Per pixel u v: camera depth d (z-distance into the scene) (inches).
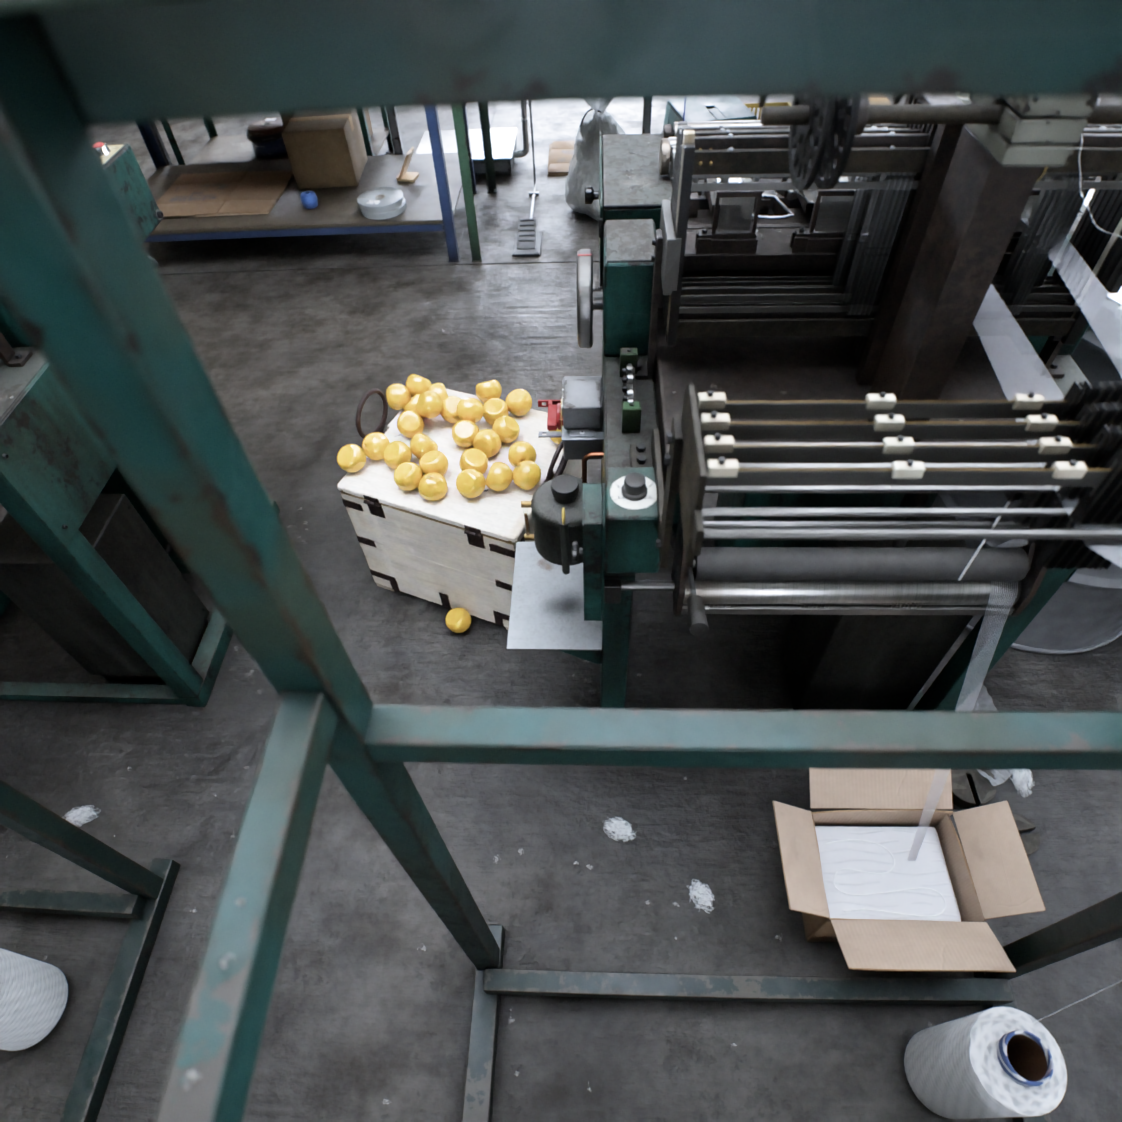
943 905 49.93
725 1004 50.52
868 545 51.96
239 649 71.62
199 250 126.28
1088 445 23.49
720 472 23.29
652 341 41.18
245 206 119.70
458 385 97.56
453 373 99.35
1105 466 22.94
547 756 21.62
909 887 50.81
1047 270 36.94
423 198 119.25
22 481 45.16
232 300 114.64
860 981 48.35
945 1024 43.93
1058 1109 45.56
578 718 21.69
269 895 15.55
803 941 52.87
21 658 71.96
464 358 101.49
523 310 108.79
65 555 49.81
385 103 9.24
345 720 20.03
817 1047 48.59
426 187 121.97
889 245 34.43
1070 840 56.47
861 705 61.43
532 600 53.99
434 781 62.07
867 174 32.30
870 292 36.31
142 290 10.76
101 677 70.14
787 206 41.10
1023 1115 36.82
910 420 34.74
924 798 52.10
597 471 85.73
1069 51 8.44
